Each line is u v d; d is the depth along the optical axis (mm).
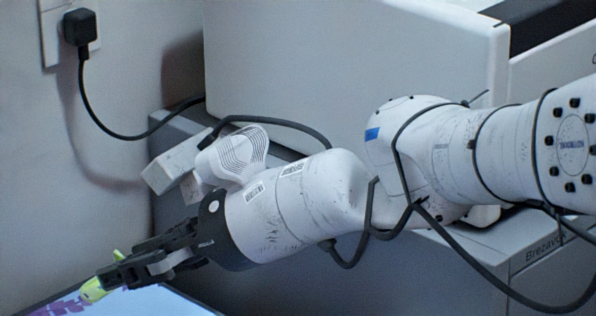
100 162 1656
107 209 1685
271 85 1574
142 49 1649
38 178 1601
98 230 1685
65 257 1662
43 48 1548
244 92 1606
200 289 1718
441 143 1168
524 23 1389
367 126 1266
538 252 1450
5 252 1599
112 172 1673
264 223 1322
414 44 1422
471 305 1439
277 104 1577
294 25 1522
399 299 1503
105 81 1626
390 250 1489
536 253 1446
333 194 1289
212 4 1595
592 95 954
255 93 1595
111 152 1663
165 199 1708
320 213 1297
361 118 1501
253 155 1363
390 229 1306
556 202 1003
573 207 984
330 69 1508
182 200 1687
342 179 1295
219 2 1587
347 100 1506
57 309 1618
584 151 955
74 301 1631
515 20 1380
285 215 1312
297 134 1572
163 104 1696
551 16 1417
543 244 1452
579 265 1513
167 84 1692
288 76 1552
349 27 1472
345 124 1519
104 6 1593
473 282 1427
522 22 1386
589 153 945
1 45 1514
